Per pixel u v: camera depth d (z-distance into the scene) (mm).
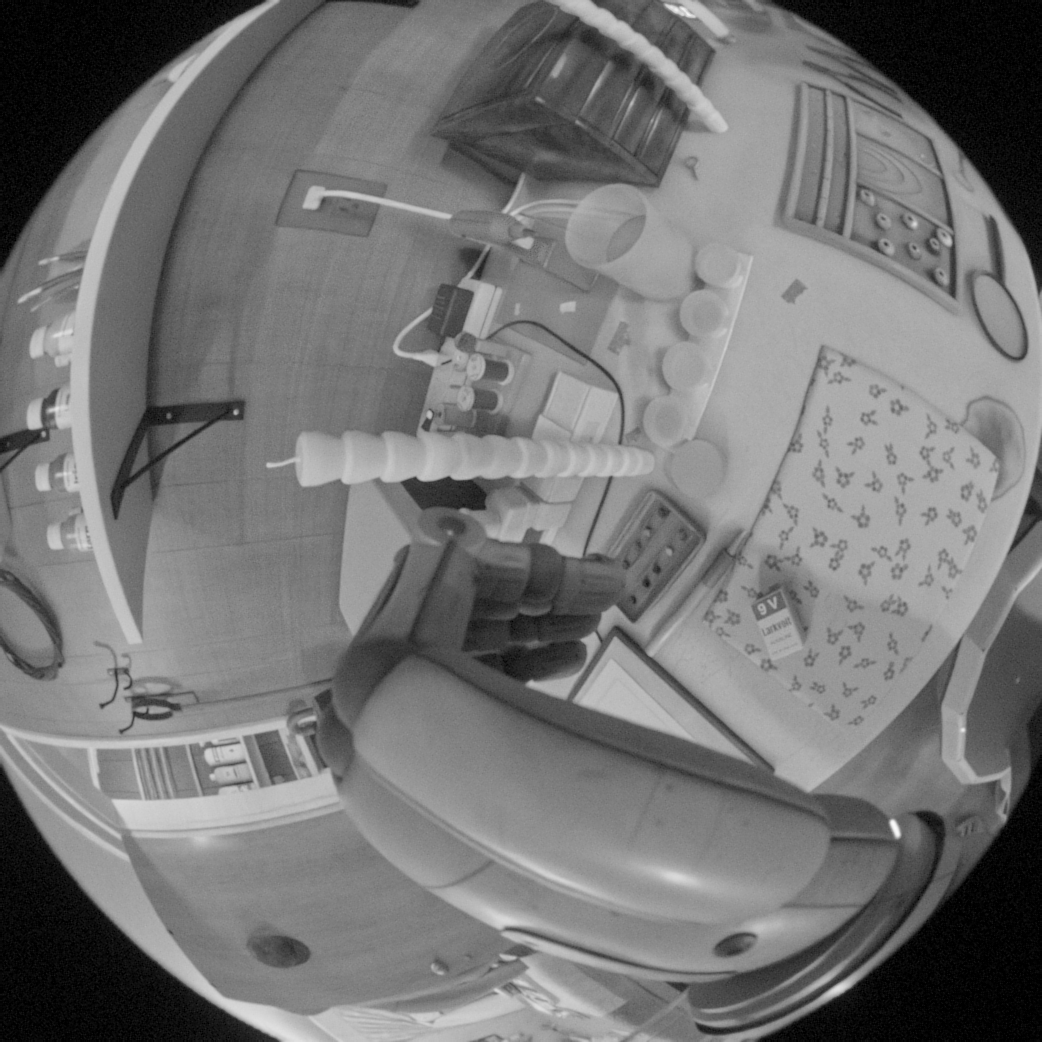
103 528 163
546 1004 809
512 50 148
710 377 257
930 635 143
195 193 186
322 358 412
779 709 232
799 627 215
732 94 156
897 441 162
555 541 395
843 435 192
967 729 253
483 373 383
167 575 403
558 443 238
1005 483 90
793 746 218
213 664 528
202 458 374
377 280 393
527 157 275
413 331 463
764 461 240
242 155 191
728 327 242
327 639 675
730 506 263
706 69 147
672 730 296
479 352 408
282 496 477
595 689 359
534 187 363
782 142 152
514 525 347
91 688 335
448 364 451
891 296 141
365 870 997
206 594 464
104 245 72
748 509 252
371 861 1043
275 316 345
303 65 131
